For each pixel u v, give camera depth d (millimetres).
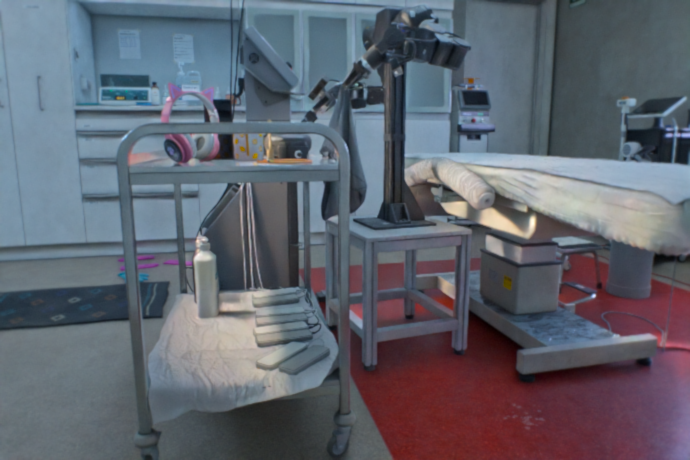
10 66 3095
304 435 1378
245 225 2122
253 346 1438
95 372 1745
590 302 2477
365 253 1686
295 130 1117
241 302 1823
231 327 1576
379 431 1396
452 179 1785
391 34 1437
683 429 1389
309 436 1373
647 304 2441
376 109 3696
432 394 1597
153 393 1169
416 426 1420
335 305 2028
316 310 1669
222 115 1386
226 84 4006
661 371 1739
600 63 4180
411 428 1410
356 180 1501
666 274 2974
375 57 1459
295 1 3462
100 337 2054
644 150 2481
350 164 1509
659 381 1667
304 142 1382
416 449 1314
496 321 2046
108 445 1328
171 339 1468
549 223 1614
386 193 1909
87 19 3602
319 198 3713
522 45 4793
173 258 3405
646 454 1281
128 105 3438
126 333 2097
